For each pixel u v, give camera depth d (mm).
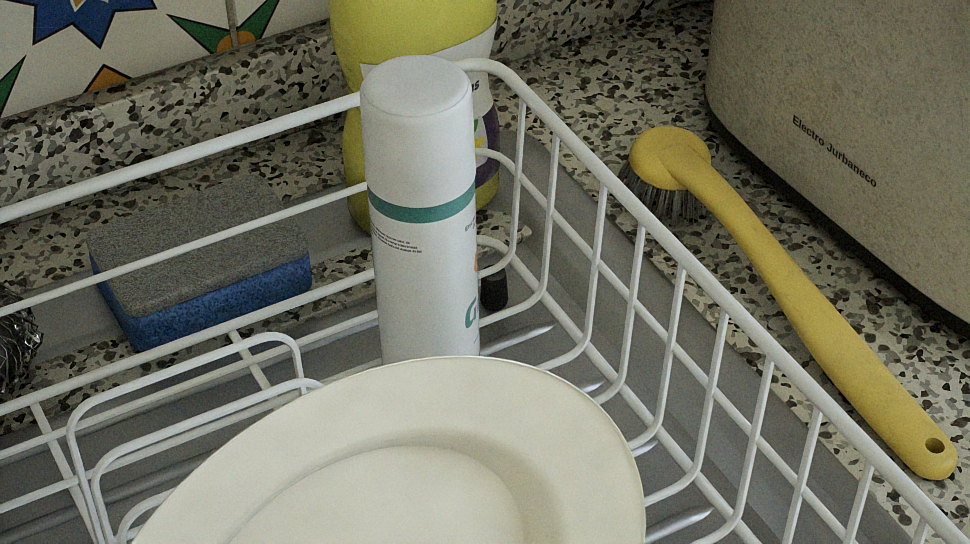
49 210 879
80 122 856
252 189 838
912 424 739
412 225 657
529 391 521
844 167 816
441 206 653
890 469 578
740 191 886
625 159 908
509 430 527
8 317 771
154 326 789
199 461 752
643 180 853
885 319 811
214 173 905
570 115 938
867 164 800
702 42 990
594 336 811
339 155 915
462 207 661
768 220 868
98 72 859
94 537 695
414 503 537
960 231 761
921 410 747
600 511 563
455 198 654
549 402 527
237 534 507
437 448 530
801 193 856
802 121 833
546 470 544
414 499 536
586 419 538
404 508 536
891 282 818
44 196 697
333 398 484
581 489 555
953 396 772
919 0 729
